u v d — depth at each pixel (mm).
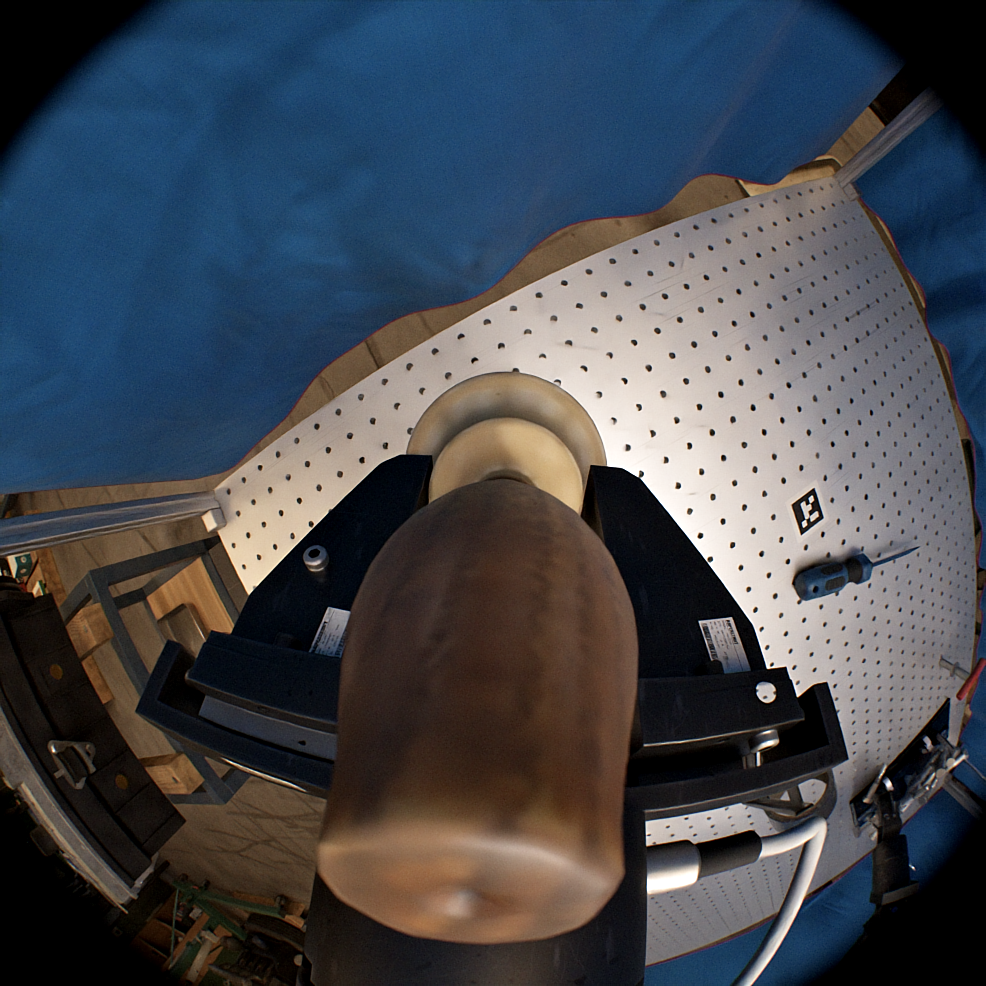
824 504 319
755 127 216
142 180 84
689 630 78
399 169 155
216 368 227
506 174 194
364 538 98
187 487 1205
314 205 164
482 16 79
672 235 317
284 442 360
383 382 353
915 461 301
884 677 318
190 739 52
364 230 201
